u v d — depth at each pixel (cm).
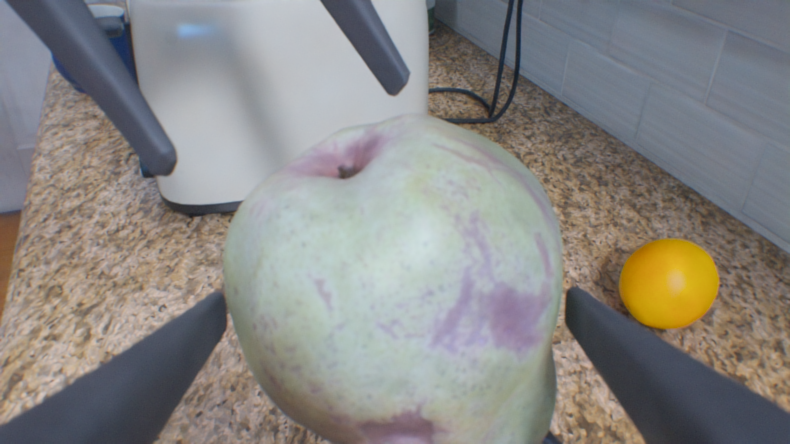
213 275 51.5
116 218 58.1
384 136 13.2
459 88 85.0
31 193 61.6
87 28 12.5
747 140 58.6
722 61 59.6
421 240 11.2
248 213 12.6
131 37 54.9
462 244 11.4
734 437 7.4
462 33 107.1
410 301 11.1
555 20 82.7
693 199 63.5
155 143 12.4
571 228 58.6
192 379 11.6
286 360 11.4
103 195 61.4
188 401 40.7
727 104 59.9
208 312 12.8
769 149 56.6
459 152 12.2
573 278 52.3
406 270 11.1
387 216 11.3
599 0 74.1
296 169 13.5
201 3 49.2
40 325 46.2
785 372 44.1
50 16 12.4
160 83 51.4
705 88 62.1
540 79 88.5
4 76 201.5
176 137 53.8
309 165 13.8
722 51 59.4
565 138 74.5
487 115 79.4
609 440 39.0
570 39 80.8
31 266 51.9
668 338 46.6
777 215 57.1
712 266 44.5
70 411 8.1
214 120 53.4
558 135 75.1
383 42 16.9
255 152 56.1
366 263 11.1
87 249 54.0
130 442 8.9
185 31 49.4
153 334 11.1
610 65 74.4
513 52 93.8
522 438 13.6
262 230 11.8
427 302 11.2
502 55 71.3
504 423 13.1
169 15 49.0
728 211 61.6
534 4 86.4
